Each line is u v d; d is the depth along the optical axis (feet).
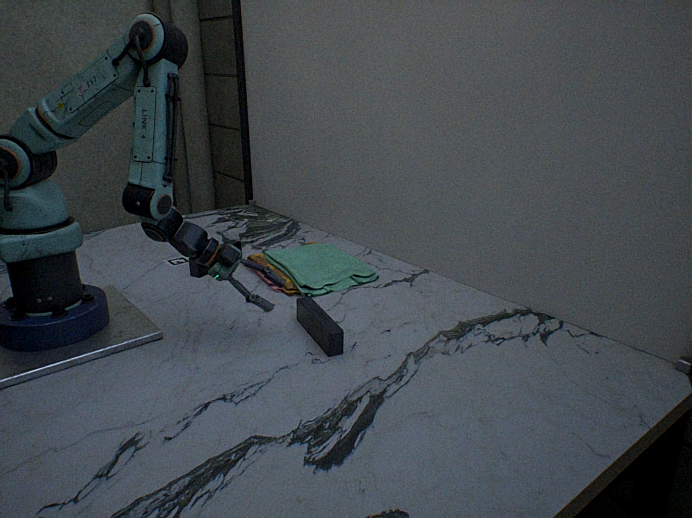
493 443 2.219
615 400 2.504
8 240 2.667
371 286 3.756
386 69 3.936
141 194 2.470
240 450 2.178
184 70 7.242
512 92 3.190
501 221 3.442
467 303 3.493
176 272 4.009
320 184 4.874
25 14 6.056
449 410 2.424
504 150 3.315
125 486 2.002
